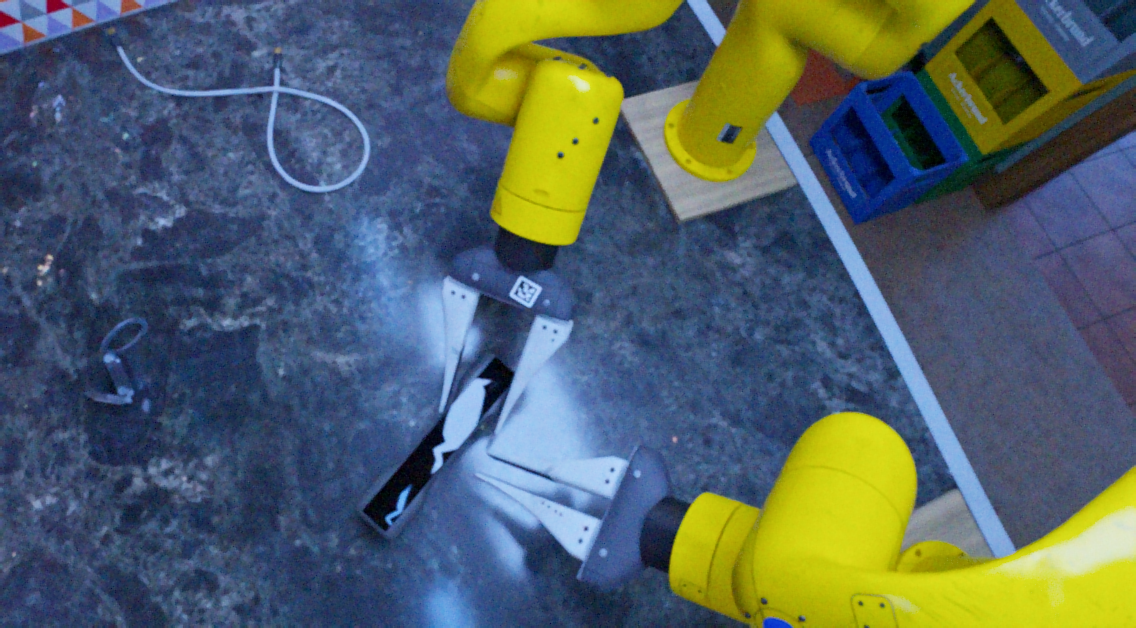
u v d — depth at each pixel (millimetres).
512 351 725
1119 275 1783
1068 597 217
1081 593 215
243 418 689
